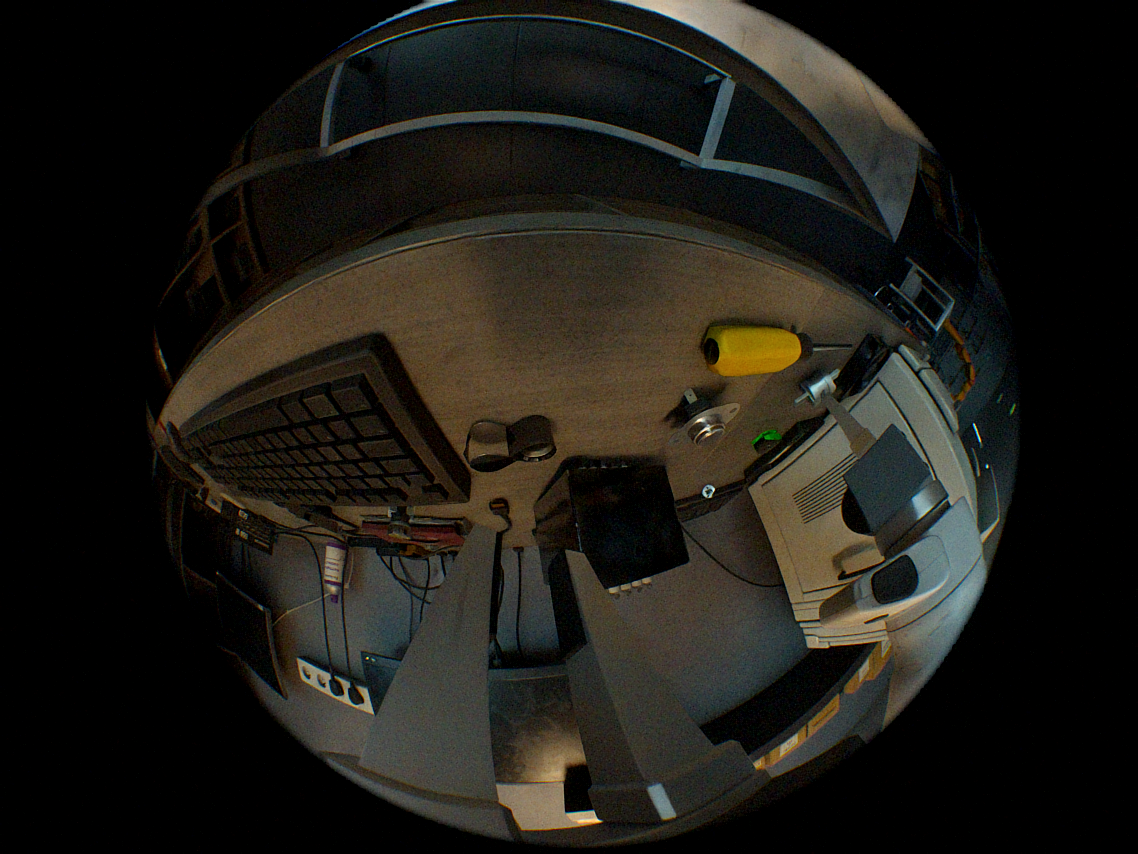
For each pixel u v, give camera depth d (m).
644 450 0.233
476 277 0.085
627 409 0.175
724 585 0.476
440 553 0.470
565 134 0.523
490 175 0.594
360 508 0.233
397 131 0.270
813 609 0.267
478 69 0.242
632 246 0.088
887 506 0.073
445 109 0.340
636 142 0.457
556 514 0.213
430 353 0.106
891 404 0.181
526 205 0.491
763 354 0.115
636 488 0.211
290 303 0.057
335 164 0.307
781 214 0.789
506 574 0.482
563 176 0.654
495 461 0.146
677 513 0.211
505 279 0.089
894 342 0.195
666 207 0.725
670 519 0.205
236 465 0.080
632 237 0.085
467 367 0.119
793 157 0.519
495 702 0.233
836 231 0.813
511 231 0.075
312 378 0.077
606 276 0.097
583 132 0.524
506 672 0.279
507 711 0.223
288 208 0.303
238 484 0.095
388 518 0.263
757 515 0.595
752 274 0.103
